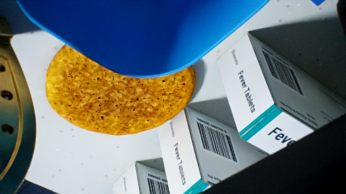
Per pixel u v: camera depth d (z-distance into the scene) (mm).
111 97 360
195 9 315
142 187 401
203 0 313
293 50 372
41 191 1827
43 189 1823
